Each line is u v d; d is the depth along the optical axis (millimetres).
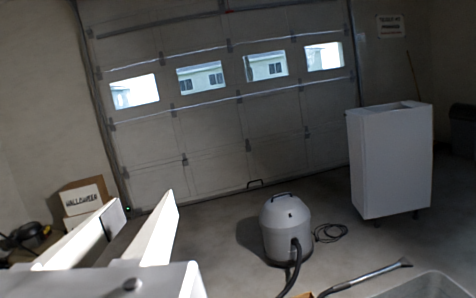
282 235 1666
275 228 1658
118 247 2384
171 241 180
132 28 2494
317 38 2850
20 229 2239
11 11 2290
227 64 2763
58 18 2407
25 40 2390
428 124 1701
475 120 2452
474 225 1653
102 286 88
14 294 87
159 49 2617
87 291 86
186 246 2242
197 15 2570
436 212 1937
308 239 1738
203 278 1811
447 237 1633
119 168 2862
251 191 3104
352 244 1847
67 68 2539
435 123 3412
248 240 2173
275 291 1576
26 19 2343
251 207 2726
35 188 2743
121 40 2539
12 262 2061
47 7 2359
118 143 2763
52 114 2611
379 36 3006
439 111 3294
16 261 2060
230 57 2751
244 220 2500
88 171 2810
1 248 2219
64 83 2566
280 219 1659
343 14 2840
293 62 2868
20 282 94
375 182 1835
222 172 3022
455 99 2984
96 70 2554
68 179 2790
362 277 1477
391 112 1699
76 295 85
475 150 2559
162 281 88
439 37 2978
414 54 3138
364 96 3146
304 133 3071
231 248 2107
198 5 2586
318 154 3168
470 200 1949
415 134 1726
